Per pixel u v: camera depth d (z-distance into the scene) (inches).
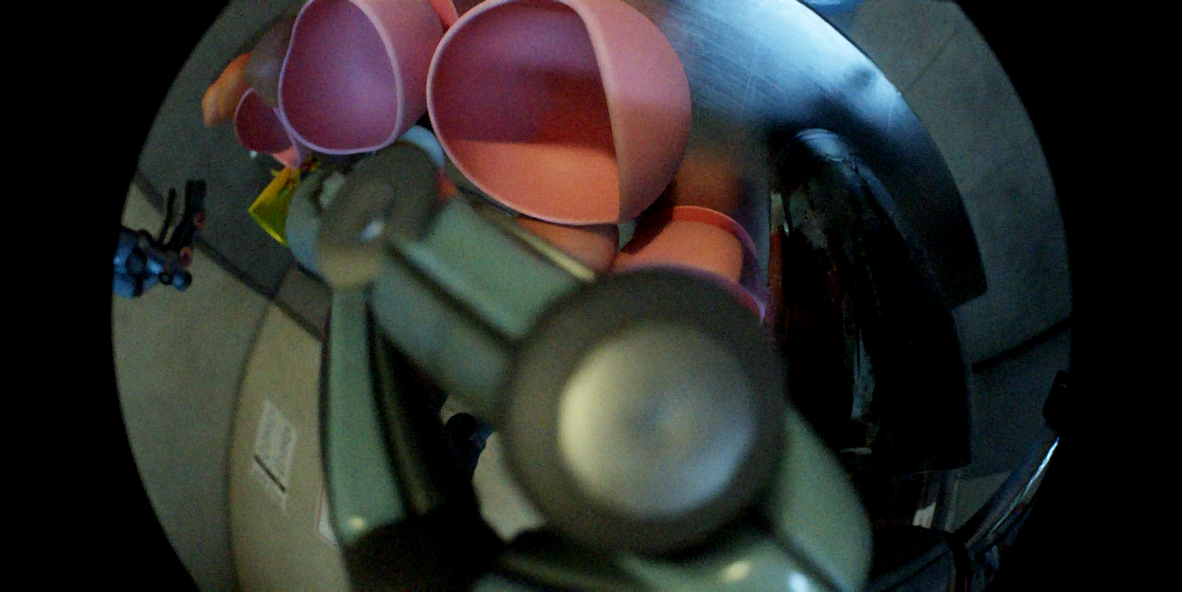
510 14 2.59
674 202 7.04
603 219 5.37
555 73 4.22
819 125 3.41
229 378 11.56
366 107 4.69
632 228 8.59
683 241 6.01
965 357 15.13
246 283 13.42
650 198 3.89
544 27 3.19
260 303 16.31
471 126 4.87
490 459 20.22
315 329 19.20
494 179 5.70
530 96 4.86
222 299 10.14
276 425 14.44
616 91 2.24
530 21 2.97
